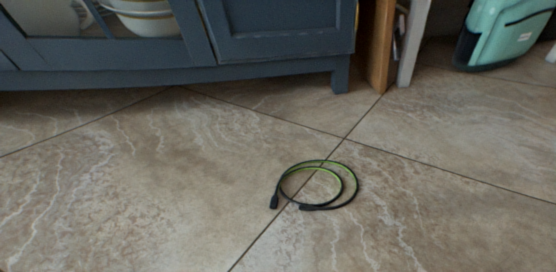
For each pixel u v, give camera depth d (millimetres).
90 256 412
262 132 638
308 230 456
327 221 469
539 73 888
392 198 510
